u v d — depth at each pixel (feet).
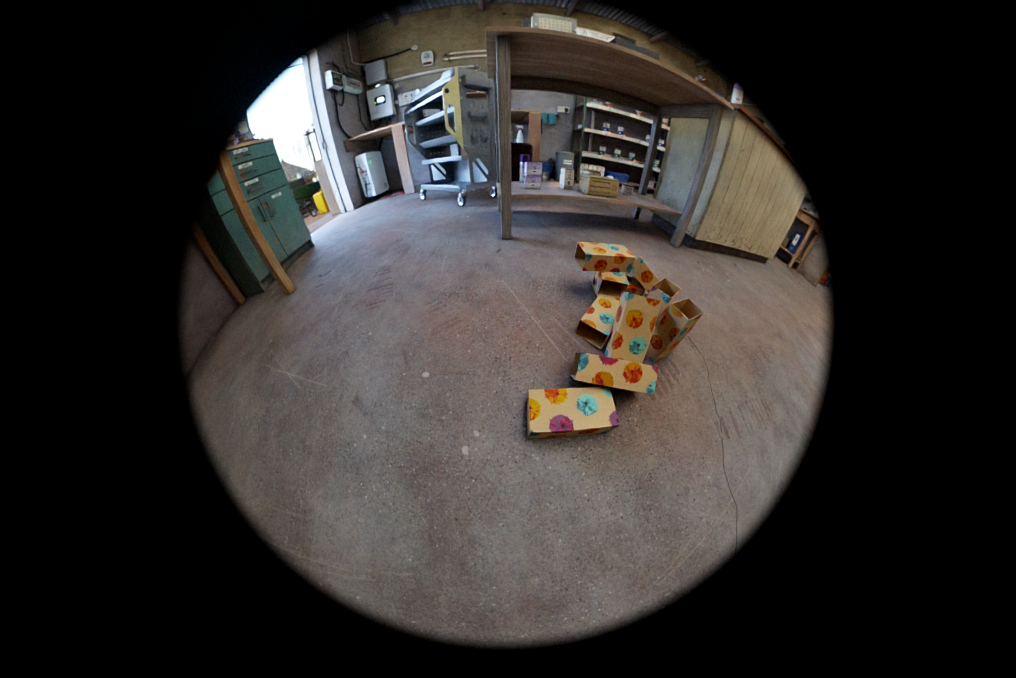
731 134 1.390
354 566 0.465
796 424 0.656
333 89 3.160
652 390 1.003
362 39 2.796
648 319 1.199
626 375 1.060
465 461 1.000
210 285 1.527
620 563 0.524
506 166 2.245
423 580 0.496
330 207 6.305
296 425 1.008
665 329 1.246
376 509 0.743
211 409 0.810
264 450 0.790
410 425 1.139
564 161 7.234
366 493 0.799
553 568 0.565
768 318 1.701
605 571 0.509
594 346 1.566
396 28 2.866
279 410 1.059
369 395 1.268
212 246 1.451
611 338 1.407
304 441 0.939
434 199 5.639
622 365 1.077
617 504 0.768
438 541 0.668
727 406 1.030
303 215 10.023
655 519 0.654
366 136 5.393
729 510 0.517
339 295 2.173
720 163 1.854
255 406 1.022
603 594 0.412
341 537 0.570
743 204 2.219
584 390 1.123
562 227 3.444
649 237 3.380
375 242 3.355
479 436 1.109
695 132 2.057
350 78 3.482
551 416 1.025
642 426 1.073
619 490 0.823
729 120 1.284
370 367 1.441
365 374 1.392
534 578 0.532
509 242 2.955
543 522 0.752
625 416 1.138
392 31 2.933
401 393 1.298
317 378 1.326
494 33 0.968
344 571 0.423
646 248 2.970
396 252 2.911
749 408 0.956
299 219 3.158
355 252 3.121
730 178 1.938
